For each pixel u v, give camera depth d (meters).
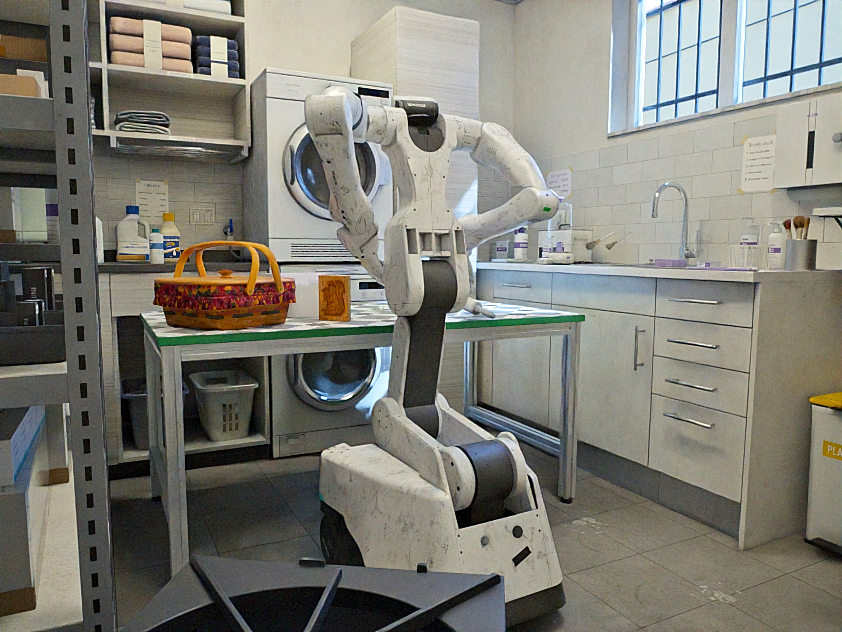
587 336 2.647
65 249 0.808
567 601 1.735
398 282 1.736
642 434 2.398
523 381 3.066
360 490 1.669
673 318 2.339
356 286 2.982
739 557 1.985
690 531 2.173
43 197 1.954
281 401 2.875
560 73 3.581
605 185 3.295
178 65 2.830
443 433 1.888
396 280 1.746
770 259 2.387
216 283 1.771
